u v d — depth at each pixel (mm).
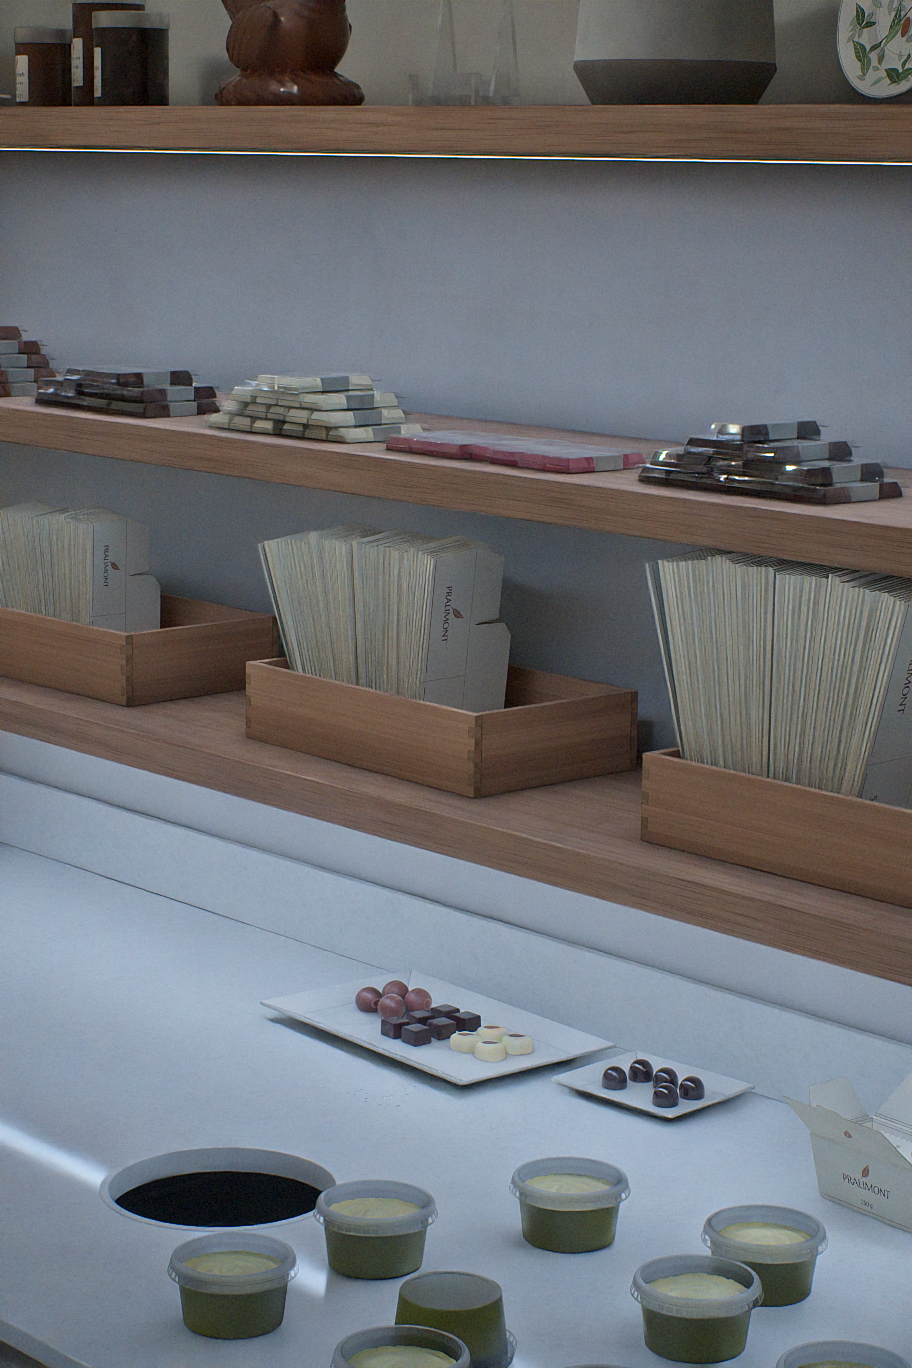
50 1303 2252
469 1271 2329
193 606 3301
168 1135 2639
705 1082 2785
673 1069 2777
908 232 2544
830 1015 2714
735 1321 2156
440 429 2866
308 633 2911
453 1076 2798
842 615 2358
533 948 2994
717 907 2362
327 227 3134
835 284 2612
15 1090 2758
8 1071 2814
